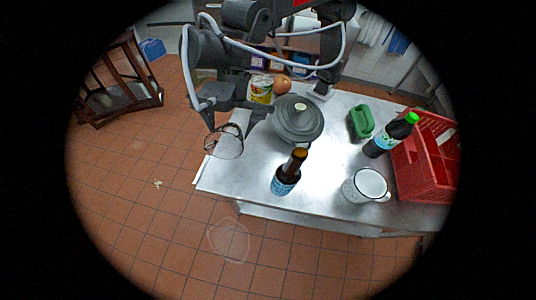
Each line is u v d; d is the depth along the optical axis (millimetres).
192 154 1463
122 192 1244
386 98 2039
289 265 1050
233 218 1200
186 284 951
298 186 466
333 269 1040
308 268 1043
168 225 1144
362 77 2055
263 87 541
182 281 958
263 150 524
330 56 463
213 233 1137
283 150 527
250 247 1102
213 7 1590
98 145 1462
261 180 471
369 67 1906
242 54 256
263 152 520
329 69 519
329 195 457
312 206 439
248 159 504
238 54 247
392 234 842
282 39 1405
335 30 368
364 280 995
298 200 446
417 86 1921
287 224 1195
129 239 1066
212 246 1092
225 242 1111
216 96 230
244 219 1200
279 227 1181
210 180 463
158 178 1328
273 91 677
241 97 305
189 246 1081
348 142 557
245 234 1146
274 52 1653
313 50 1437
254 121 326
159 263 1005
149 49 2092
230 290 952
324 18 355
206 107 208
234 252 1080
